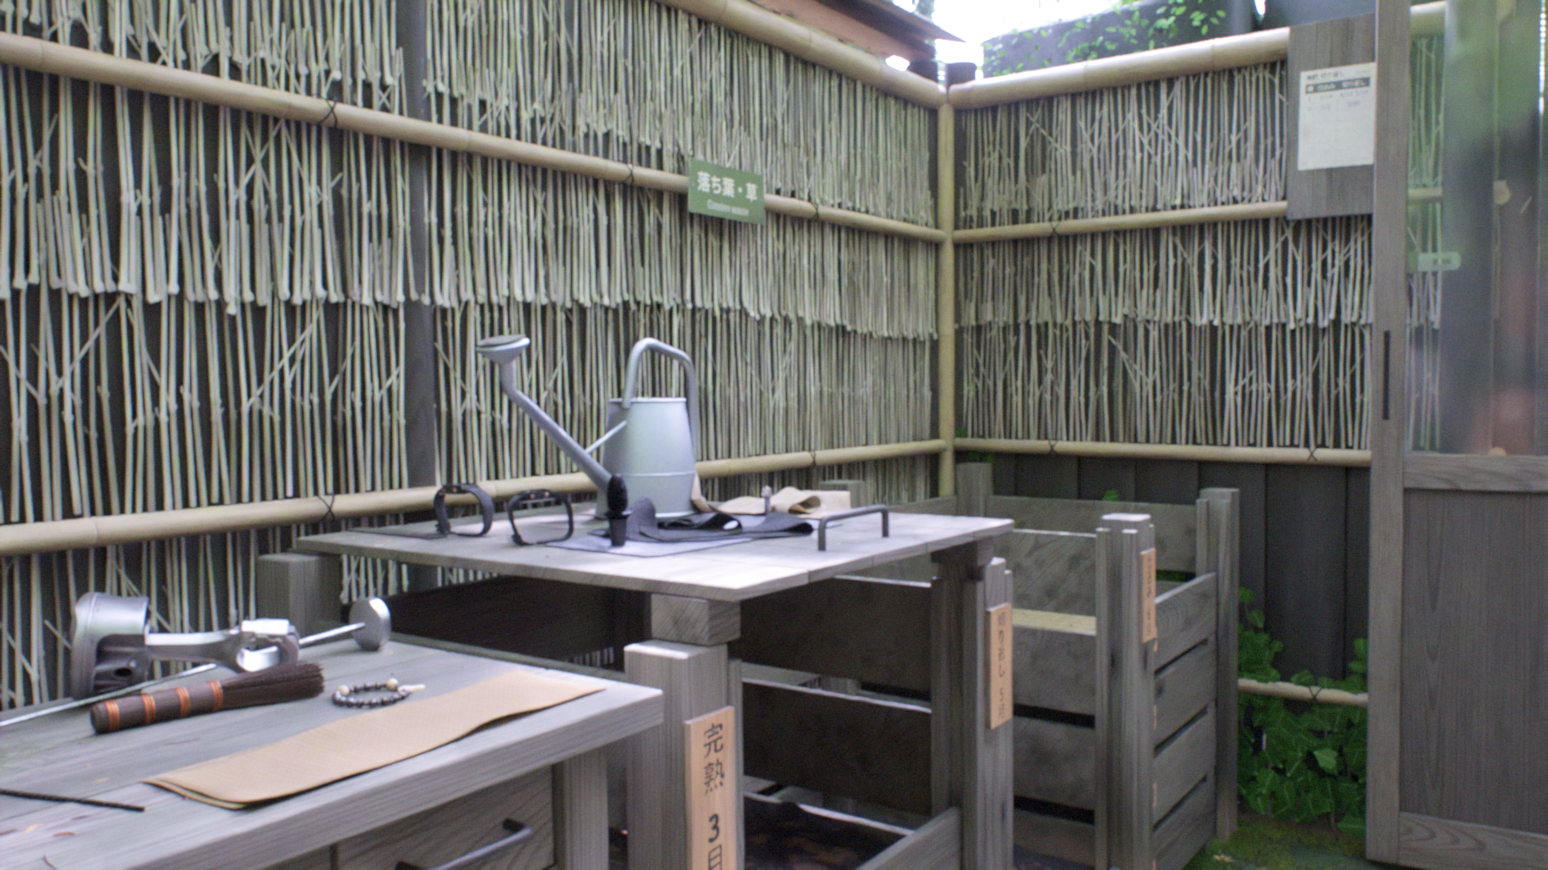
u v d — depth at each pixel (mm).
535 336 1979
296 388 1615
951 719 1610
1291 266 2656
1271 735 2696
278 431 1592
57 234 1362
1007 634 1619
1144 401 2859
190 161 1483
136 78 1396
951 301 3116
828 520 1305
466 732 884
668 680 1070
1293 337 2668
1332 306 2606
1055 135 2962
